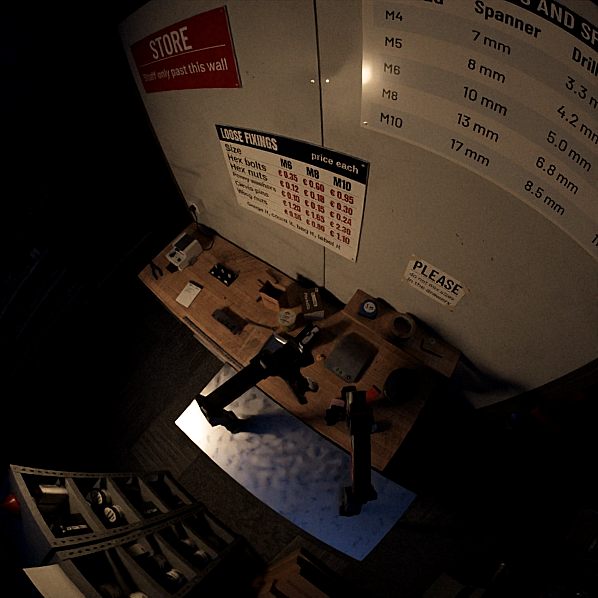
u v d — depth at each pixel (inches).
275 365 30.54
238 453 41.08
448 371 36.32
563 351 21.30
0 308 55.99
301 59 18.57
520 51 6.90
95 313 98.55
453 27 8.79
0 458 55.24
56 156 60.29
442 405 55.48
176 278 61.03
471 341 34.24
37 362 76.35
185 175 52.92
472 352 35.77
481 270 24.82
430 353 38.11
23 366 79.04
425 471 63.24
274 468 39.47
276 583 40.05
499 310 26.44
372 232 32.75
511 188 15.93
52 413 77.19
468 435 66.40
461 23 8.11
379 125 20.29
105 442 72.59
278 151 31.16
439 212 23.73
